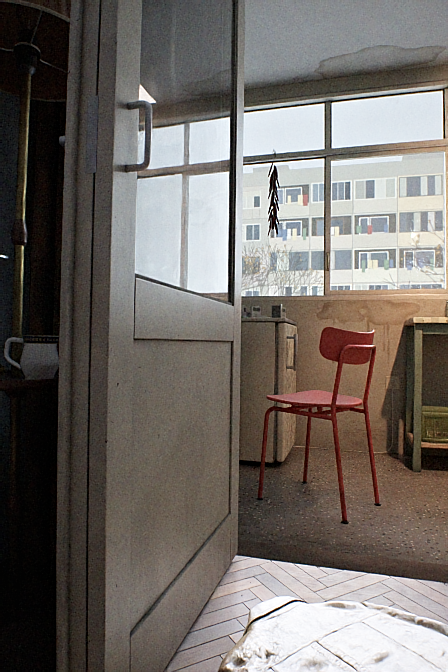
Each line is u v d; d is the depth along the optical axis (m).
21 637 0.984
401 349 2.948
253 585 1.307
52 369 0.957
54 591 1.250
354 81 3.066
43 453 1.303
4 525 1.280
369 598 1.240
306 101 3.182
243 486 2.224
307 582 1.326
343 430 3.035
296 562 1.445
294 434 2.992
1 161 1.258
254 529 1.708
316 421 3.084
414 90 3.001
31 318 1.286
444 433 2.521
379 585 1.309
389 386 2.954
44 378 0.951
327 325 3.080
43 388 0.916
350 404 1.886
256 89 3.252
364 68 2.984
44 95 1.223
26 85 1.030
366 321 3.011
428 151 2.944
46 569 1.372
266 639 1.023
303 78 3.120
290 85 3.186
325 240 3.114
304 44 2.753
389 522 1.784
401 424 2.937
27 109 1.033
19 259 1.022
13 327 1.018
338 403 1.898
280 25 2.587
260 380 2.582
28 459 1.278
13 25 1.153
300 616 1.114
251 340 2.601
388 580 1.337
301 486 2.235
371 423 2.987
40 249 1.291
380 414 2.973
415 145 2.959
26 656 0.942
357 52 2.817
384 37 2.665
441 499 2.054
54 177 1.346
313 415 1.881
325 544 1.583
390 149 3.001
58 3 0.910
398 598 1.240
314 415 1.878
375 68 2.980
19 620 1.014
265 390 2.573
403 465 2.640
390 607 1.152
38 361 0.935
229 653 0.978
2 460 1.274
